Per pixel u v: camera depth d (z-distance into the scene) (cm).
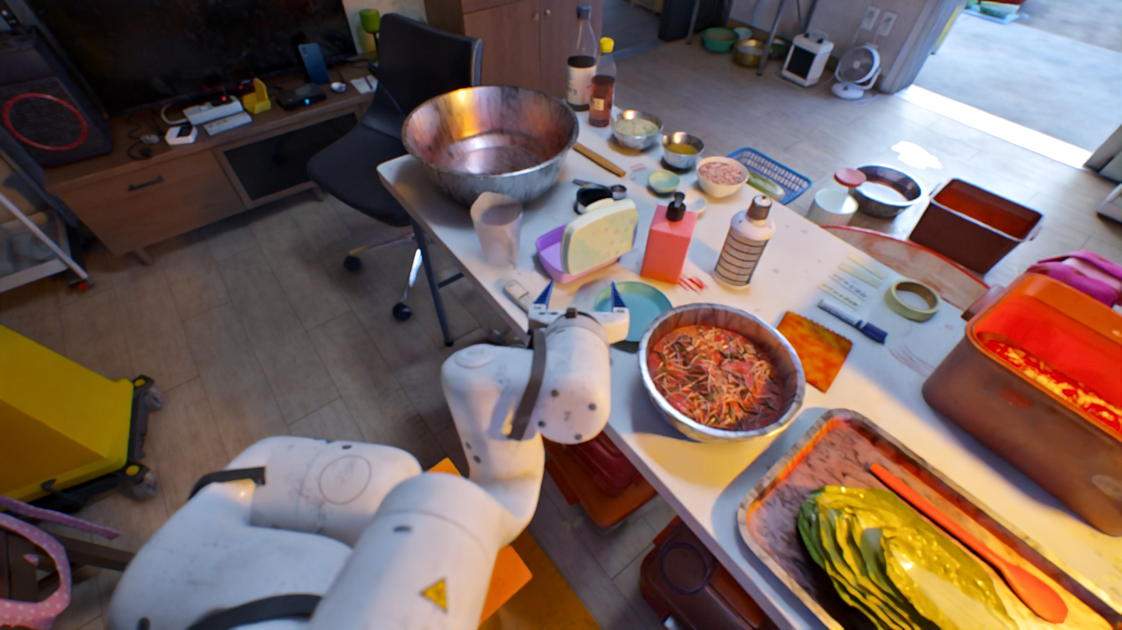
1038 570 62.4
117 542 132.0
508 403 41.5
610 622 121.3
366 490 41.0
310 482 41.2
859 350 85.3
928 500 68.1
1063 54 352.0
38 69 149.8
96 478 134.3
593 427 41.5
